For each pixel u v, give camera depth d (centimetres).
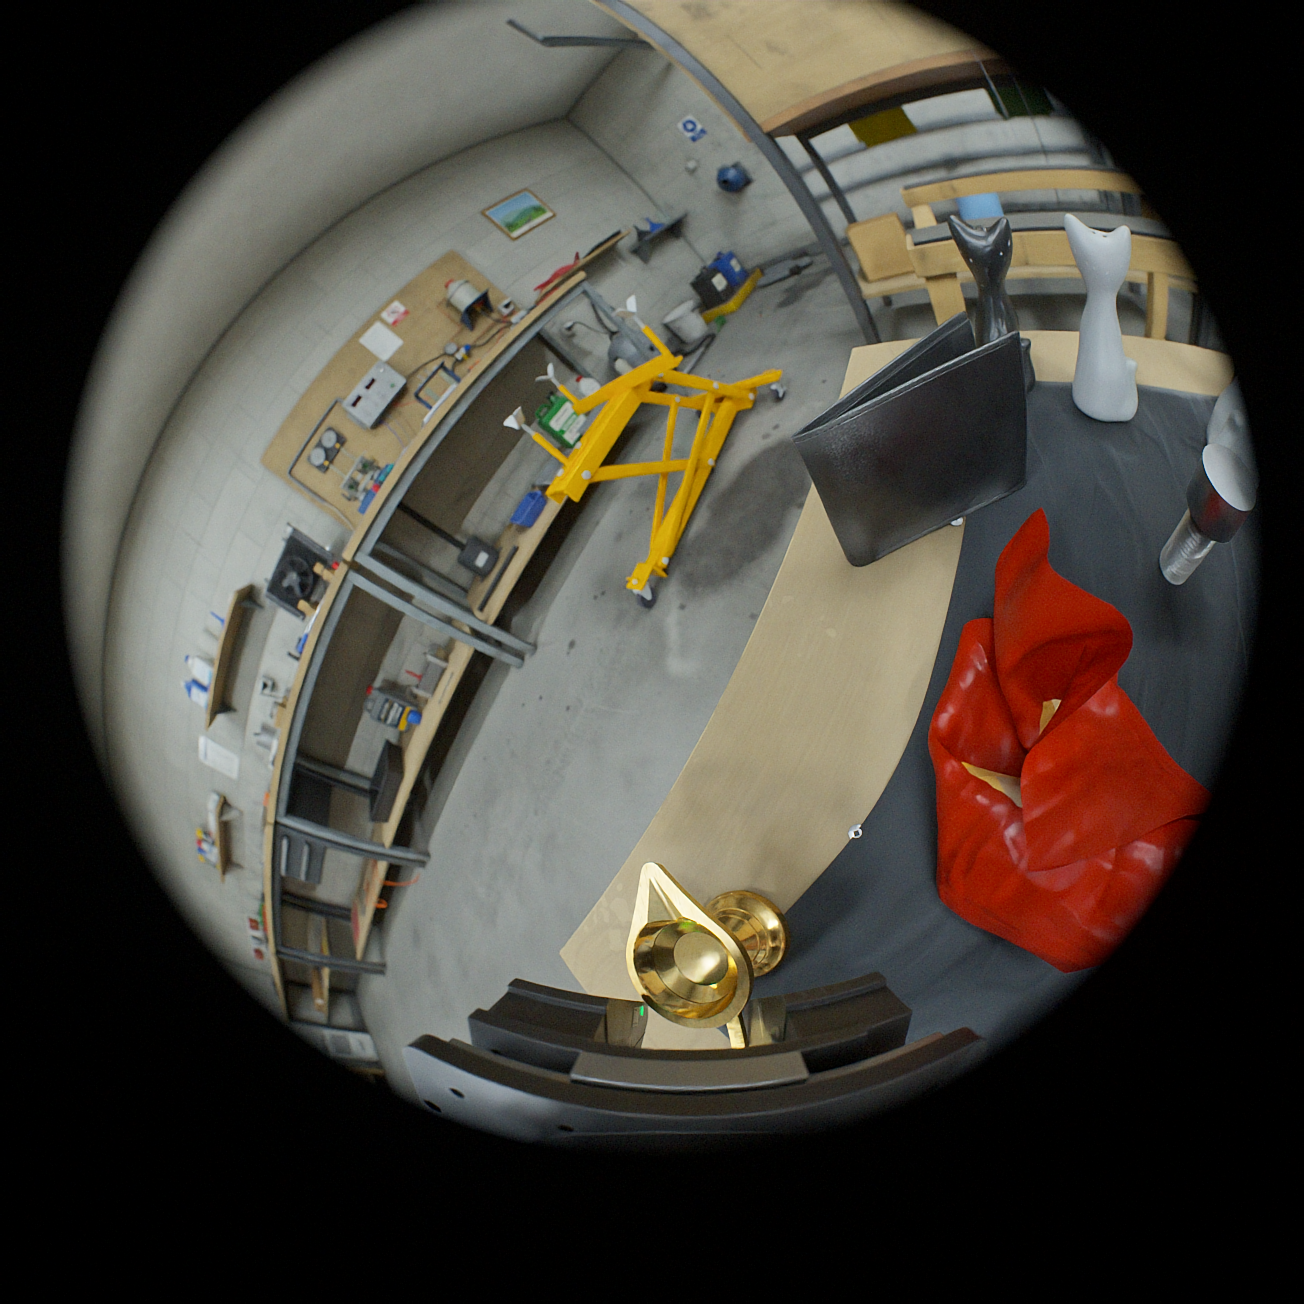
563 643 133.1
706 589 100.2
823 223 62.8
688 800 15.8
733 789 14.8
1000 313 10.5
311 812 87.4
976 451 10.9
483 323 155.4
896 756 11.0
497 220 140.8
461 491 168.4
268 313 73.0
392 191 91.5
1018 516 11.4
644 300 223.2
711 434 127.2
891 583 15.3
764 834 12.5
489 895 79.9
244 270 44.2
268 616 101.2
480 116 81.5
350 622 133.8
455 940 71.8
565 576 161.3
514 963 56.1
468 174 116.1
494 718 138.5
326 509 119.7
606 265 197.5
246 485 87.7
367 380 117.1
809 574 18.9
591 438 90.2
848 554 16.7
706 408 111.7
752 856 12.1
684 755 75.2
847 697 14.0
